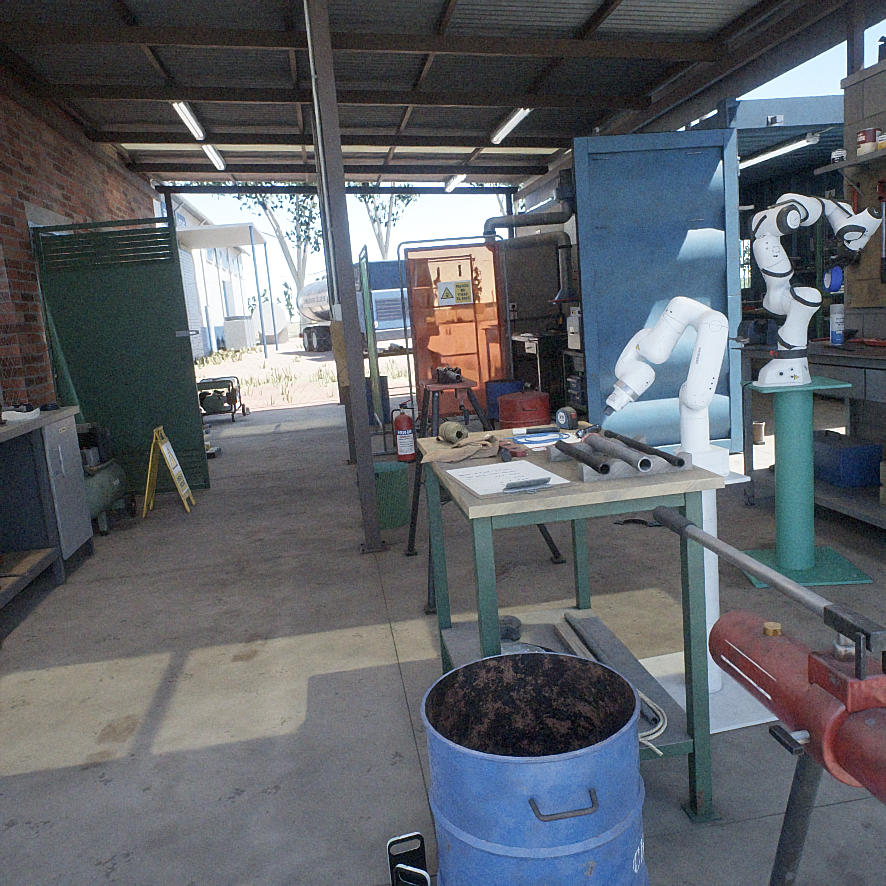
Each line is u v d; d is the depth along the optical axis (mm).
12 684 2925
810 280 8497
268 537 4632
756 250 3150
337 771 2184
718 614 2386
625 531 4152
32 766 2346
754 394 8777
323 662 2884
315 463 6879
